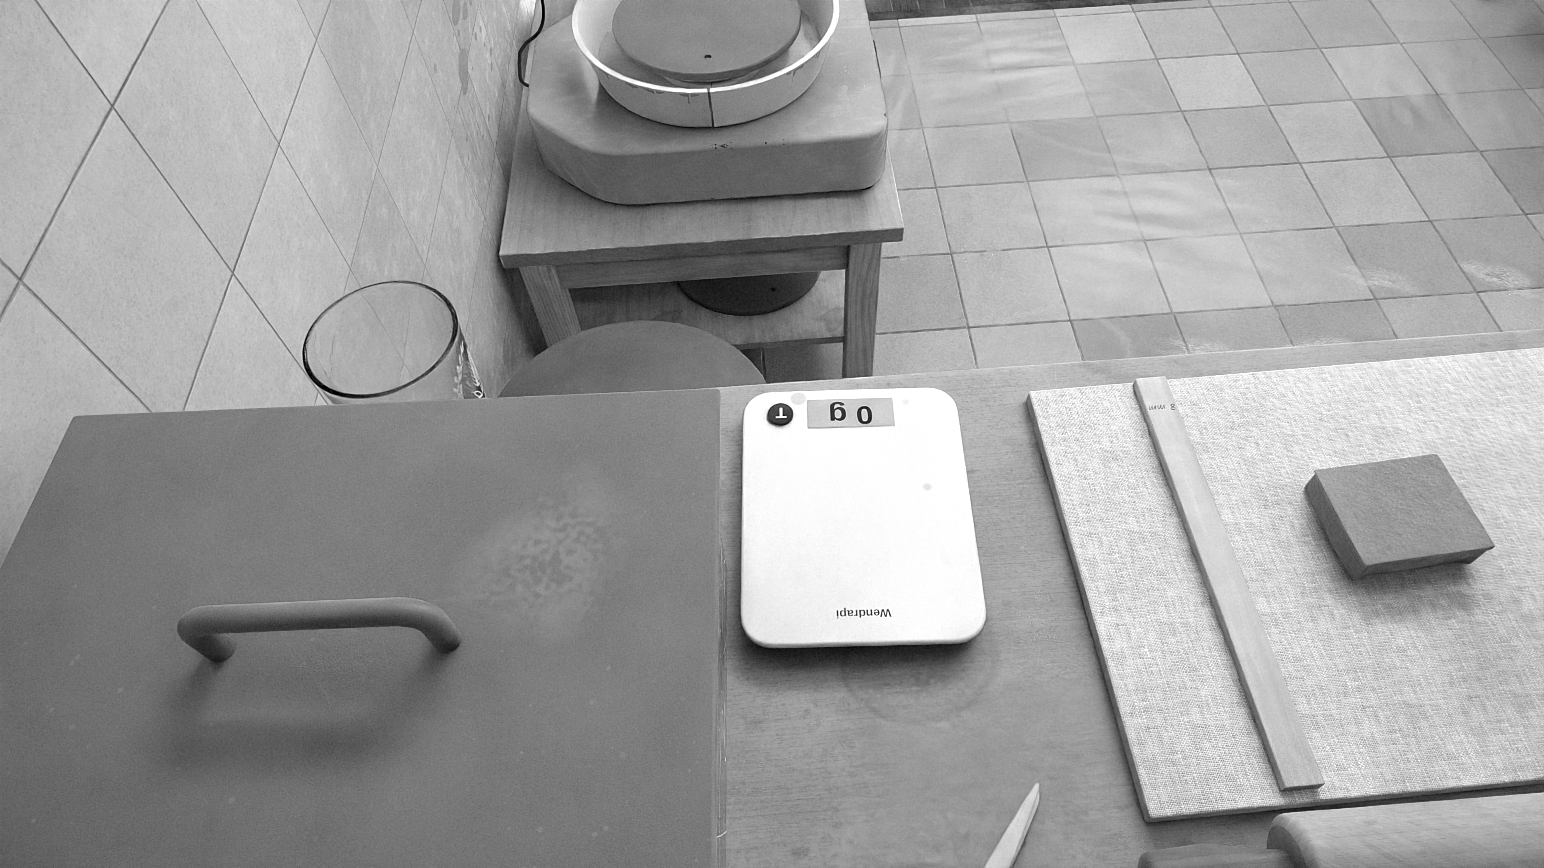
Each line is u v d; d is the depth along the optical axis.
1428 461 0.610
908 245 1.978
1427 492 0.597
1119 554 0.605
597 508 0.457
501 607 0.429
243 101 0.759
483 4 1.483
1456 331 1.813
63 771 0.393
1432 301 1.857
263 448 0.482
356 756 0.393
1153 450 0.648
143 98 0.634
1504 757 0.529
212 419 0.493
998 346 1.820
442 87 1.256
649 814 0.377
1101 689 0.568
